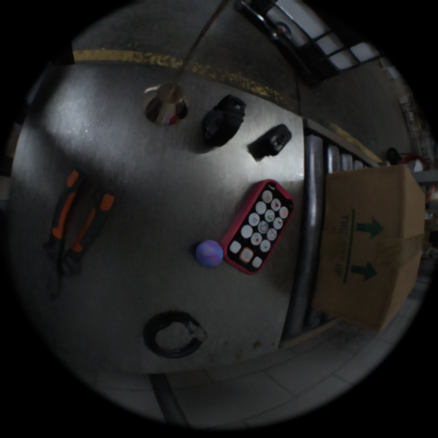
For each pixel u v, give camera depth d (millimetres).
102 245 228
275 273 339
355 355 559
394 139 2284
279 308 346
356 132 1568
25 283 167
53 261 185
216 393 448
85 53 643
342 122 1454
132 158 244
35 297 173
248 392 454
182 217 273
